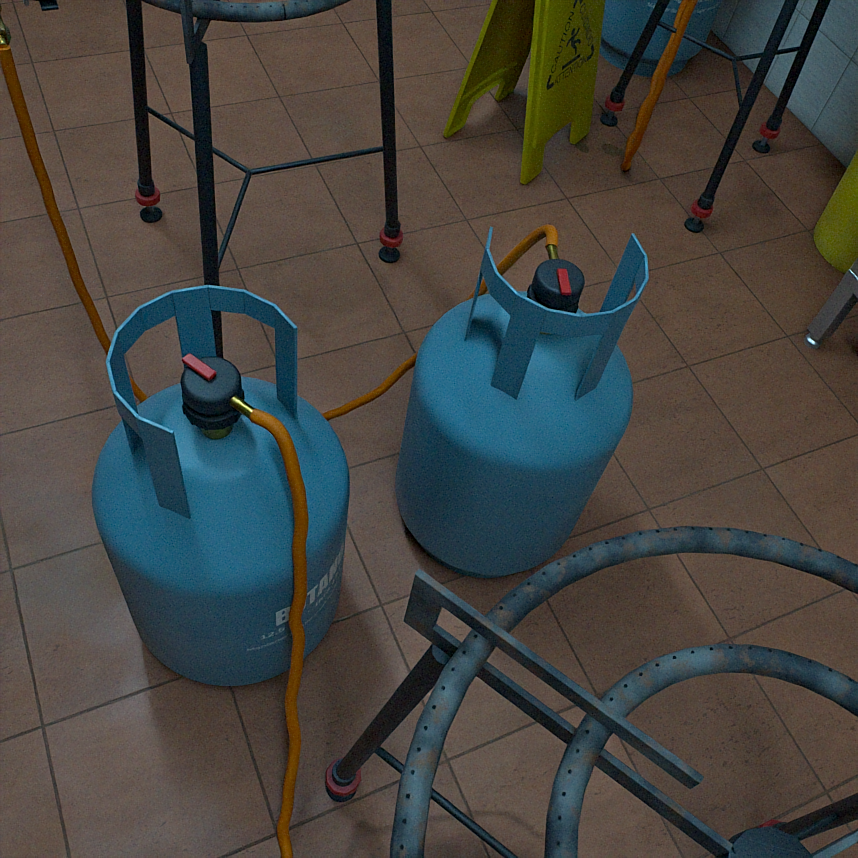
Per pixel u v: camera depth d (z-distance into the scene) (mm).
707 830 603
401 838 557
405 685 759
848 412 1709
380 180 1923
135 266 1696
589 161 2050
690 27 2150
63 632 1282
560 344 1086
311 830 1174
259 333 1641
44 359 1548
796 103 2244
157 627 1081
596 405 1109
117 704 1234
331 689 1283
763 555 716
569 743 611
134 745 1207
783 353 1777
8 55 1024
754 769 1293
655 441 1612
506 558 1303
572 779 589
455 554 1317
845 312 1708
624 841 1215
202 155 1170
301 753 1228
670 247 1916
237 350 1612
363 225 1837
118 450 995
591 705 581
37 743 1193
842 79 2100
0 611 1288
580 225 1920
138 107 1543
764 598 1456
